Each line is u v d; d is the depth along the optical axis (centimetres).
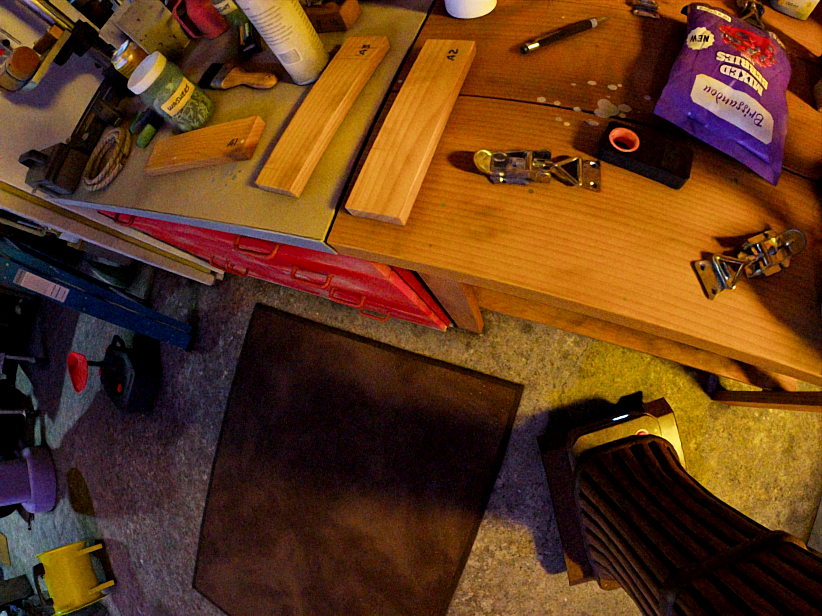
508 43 33.6
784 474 83.4
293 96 40.3
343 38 40.7
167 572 137.4
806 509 77.9
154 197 44.7
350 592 113.9
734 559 33.3
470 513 110.0
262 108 41.5
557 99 30.7
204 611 128.1
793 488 81.2
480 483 111.2
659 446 78.4
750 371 70.7
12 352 232.6
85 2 55.0
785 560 28.7
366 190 31.7
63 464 176.4
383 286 63.7
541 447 98.4
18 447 204.0
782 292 22.2
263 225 36.7
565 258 27.9
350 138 36.0
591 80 30.2
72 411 180.3
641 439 81.9
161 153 43.9
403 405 122.8
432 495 114.3
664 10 29.5
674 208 26.1
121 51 40.9
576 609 94.3
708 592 30.9
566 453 95.0
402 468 118.6
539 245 28.6
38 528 179.5
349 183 35.6
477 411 116.1
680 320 24.5
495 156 30.7
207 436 143.2
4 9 38.8
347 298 105.0
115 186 50.0
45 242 177.6
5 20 40.4
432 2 38.2
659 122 27.6
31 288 78.8
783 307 22.0
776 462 85.2
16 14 42.1
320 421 129.5
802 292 21.6
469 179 31.4
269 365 139.8
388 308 97.1
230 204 39.0
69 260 198.0
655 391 102.5
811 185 22.4
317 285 69.0
